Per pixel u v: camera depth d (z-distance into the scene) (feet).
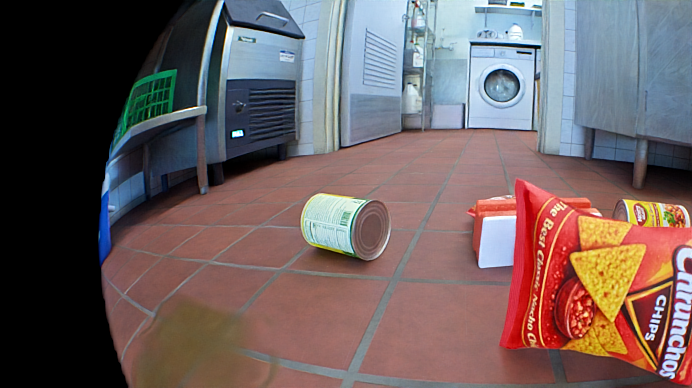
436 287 1.178
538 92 5.879
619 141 4.767
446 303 1.084
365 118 5.861
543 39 4.385
